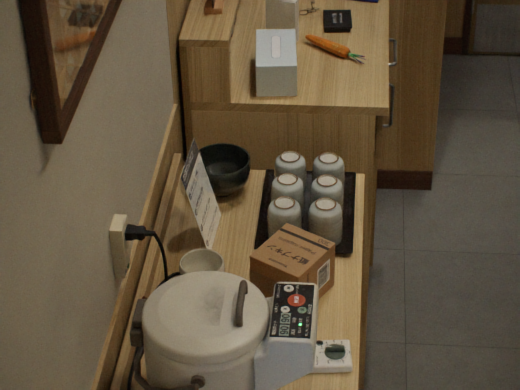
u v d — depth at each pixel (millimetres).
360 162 2835
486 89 4628
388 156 4013
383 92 2791
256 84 2769
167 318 1880
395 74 3819
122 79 2127
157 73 2487
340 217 2419
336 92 2797
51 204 1667
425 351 3414
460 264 3738
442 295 3616
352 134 2789
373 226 3513
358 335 2227
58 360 1738
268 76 2755
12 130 1468
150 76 2406
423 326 3502
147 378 1964
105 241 2033
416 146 3978
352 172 2652
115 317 2108
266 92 2781
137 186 2308
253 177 2669
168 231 2510
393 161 4024
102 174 1990
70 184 1772
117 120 2097
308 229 2451
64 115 1616
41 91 1546
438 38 3726
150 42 2393
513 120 4435
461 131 4381
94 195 1936
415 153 3995
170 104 2670
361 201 2582
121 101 2126
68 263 1777
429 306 3576
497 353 3399
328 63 2913
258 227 2492
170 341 1843
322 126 2784
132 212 2266
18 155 1498
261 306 1906
